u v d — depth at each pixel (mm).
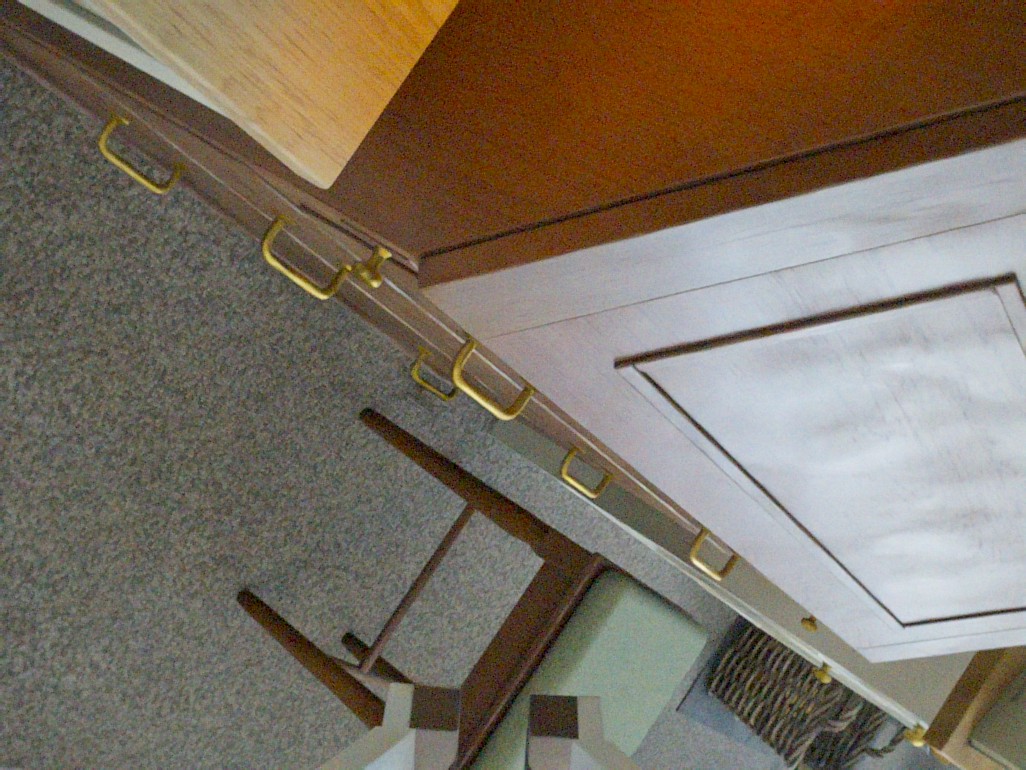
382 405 1956
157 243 1572
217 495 1807
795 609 1839
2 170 1399
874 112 654
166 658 1871
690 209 685
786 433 922
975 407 886
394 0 680
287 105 662
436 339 1273
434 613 2260
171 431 1706
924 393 866
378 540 2079
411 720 278
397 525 2095
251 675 2009
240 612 1934
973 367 833
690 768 3250
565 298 752
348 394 1898
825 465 974
